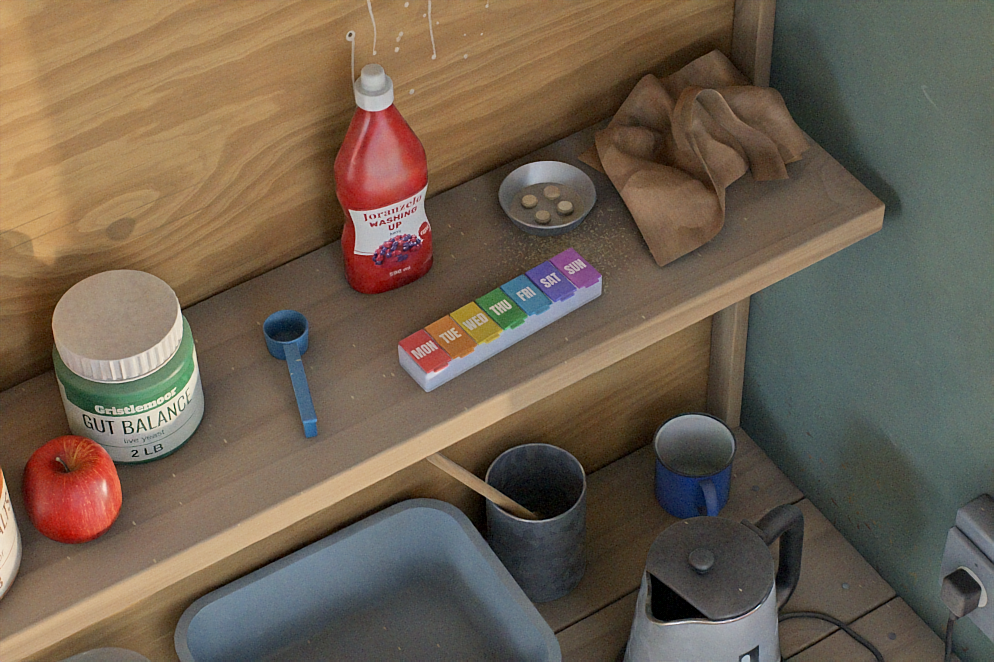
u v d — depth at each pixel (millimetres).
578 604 2253
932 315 1976
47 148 1671
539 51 1911
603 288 1864
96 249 1765
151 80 1686
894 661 2195
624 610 2246
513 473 2248
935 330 1982
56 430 1771
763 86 2052
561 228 1893
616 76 1989
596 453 2363
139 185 1748
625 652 2129
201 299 1870
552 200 1934
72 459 1673
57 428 1772
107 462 1668
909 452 2113
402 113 1864
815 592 2256
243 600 2133
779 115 1930
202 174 1779
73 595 1657
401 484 2200
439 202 1942
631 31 1962
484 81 1896
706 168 1871
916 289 1981
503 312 1813
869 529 2250
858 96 1933
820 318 2157
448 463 2081
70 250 1750
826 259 2099
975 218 1853
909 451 2113
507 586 2116
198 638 2115
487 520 2220
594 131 2001
